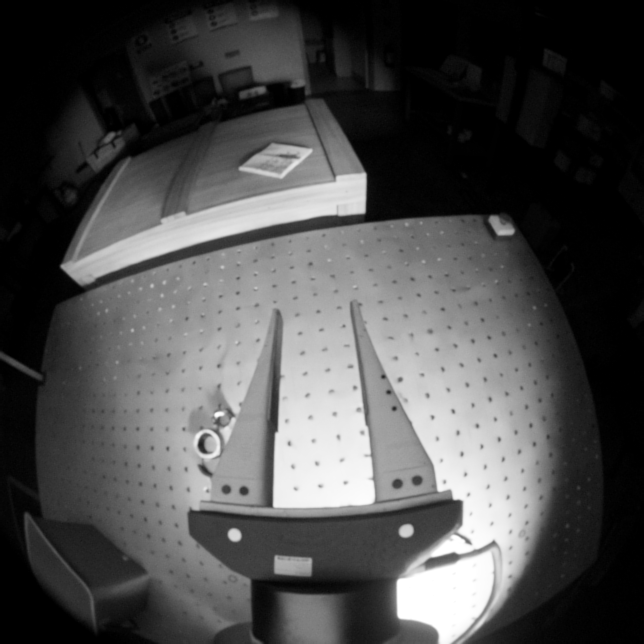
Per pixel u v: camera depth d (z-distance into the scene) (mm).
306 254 779
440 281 700
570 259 1289
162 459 551
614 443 931
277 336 165
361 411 581
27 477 1139
